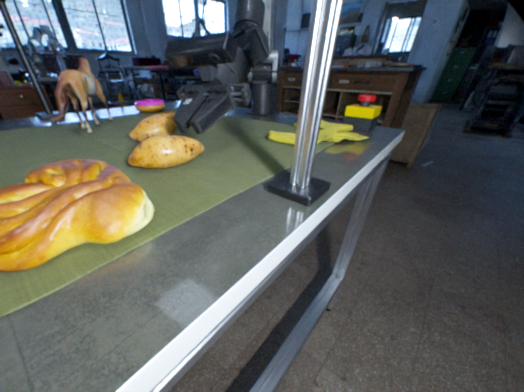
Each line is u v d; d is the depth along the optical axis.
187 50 0.348
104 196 0.200
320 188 0.281
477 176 2.251
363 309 1.016
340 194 0.318
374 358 0.846
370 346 0.882
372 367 0.821
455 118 4.765
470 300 1.059
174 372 0.174
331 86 2.057
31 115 2.231
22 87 2.118
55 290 0.167
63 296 0.164
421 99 5.937
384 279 1.160
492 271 1.209
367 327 0.946
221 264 0.190
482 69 3.436
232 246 0.209
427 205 1.780
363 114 0.561
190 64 0.376
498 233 1.484
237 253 0.202
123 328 0.144
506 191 1.981
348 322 0.965
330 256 1.301
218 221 0.243
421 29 5.441
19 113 2.168
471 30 6.358
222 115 0.378
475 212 1.696
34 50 3.160
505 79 3.145
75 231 0.190
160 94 4.052
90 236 0.193
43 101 0.696
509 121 3.673
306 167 0.269
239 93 0.366
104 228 0.192
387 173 2.312
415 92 5.957
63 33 5.204
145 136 0.460
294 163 0.276
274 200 0.280
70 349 0.133
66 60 5.301
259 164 0.378
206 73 0.377
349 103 2.257
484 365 0.830
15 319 0.149
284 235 0.223
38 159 0.396
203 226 0.235
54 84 3.242
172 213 0.253
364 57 2.299
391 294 1.083
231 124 0.634
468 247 1.368
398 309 1.016
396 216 1.648
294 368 0.818
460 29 6.226
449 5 5.017
